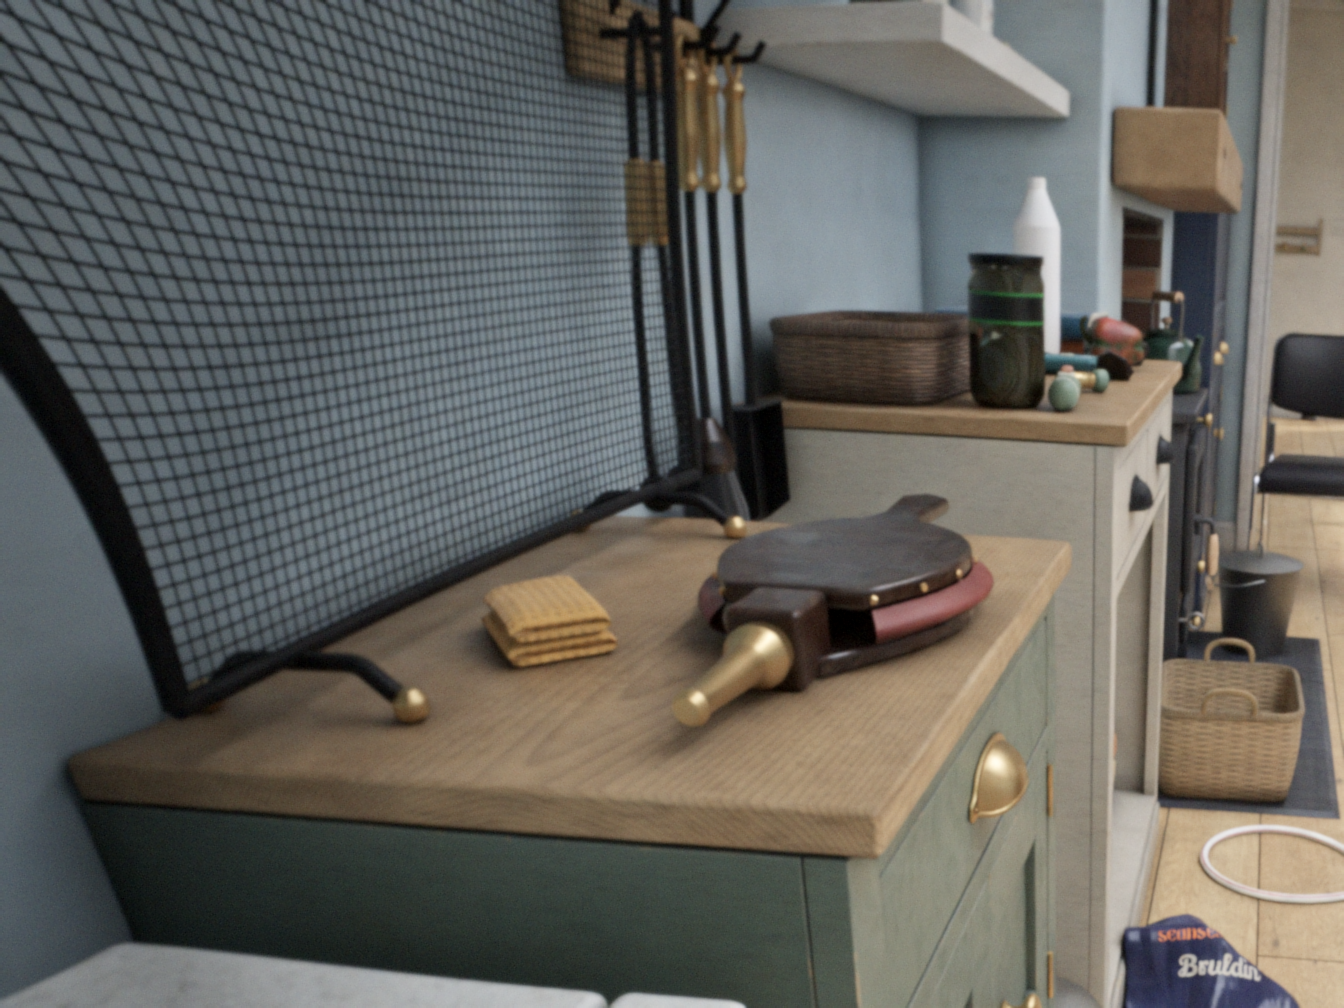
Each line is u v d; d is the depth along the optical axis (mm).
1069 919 1571
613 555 938
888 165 1785
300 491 700
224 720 611
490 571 888
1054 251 1776
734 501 1182
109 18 598
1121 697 2279
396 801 555
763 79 1306
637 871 561
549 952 584
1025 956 1111
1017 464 1330
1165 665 2686
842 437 1331
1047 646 1053
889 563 759
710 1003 507
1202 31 2362
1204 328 3405
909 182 1897
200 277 618
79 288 484
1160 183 2006
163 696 520
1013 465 1331
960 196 1954
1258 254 4149
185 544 619
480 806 552
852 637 728
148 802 567
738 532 995
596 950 581
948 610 746
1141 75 2330
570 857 560
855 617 766
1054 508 1347
